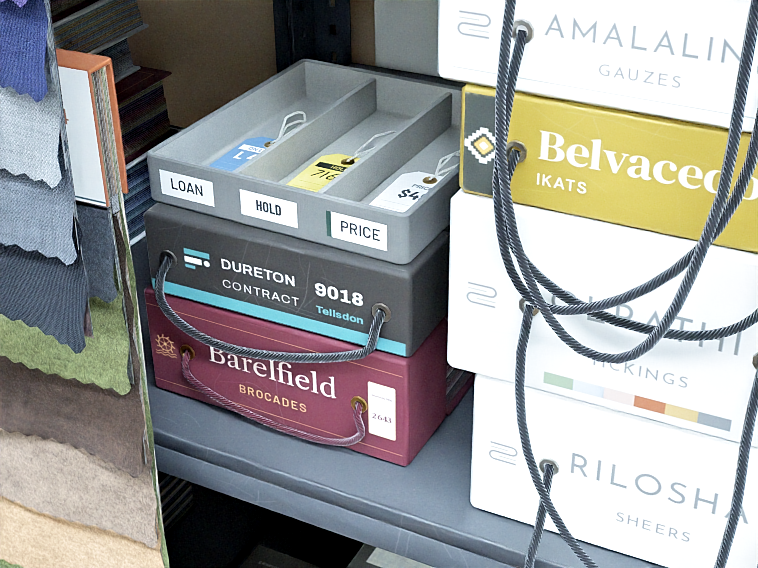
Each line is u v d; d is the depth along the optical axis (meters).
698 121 0.491
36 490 0.719
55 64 0.495
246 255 0.660
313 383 0.681
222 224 0.666
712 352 0.536
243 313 0.683
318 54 1.085
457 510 0.650
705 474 0.571
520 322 0.575
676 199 0.512
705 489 0.575
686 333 0.526
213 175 0.658
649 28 0.481
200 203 0.672
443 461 0.686
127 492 0.687
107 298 0.607
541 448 0.609
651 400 0.562
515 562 0.626
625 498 0.599
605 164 0.519
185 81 1.282
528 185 0.542
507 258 0.539
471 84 0.534
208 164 0.723
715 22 0.468
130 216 0.986
